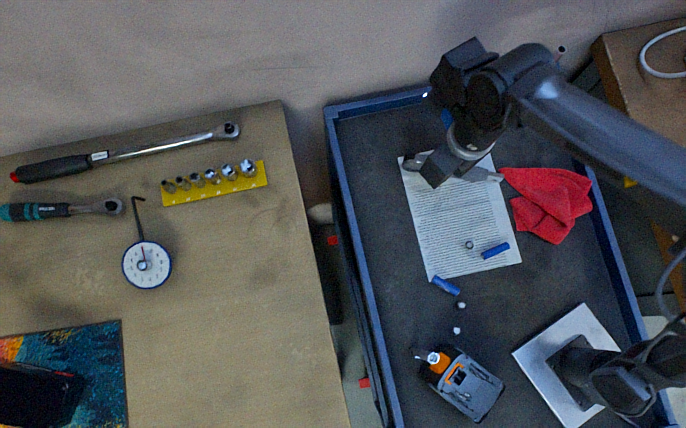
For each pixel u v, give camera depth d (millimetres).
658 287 314
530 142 705
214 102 639
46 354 608
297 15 502
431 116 714
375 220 687
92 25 452
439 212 687
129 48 495
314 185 1102
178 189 642
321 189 1145
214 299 620
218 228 637
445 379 579
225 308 618
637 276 739
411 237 682
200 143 650
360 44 579
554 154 702
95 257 631
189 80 576
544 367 639
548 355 641
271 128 661
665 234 642
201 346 609
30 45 460
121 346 608
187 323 615
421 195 692
